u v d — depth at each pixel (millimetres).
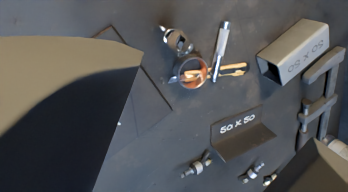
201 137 380
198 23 281
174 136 349
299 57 326
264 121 450
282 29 357
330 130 638
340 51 436
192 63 303
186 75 303
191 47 205
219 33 294
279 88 424
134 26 245
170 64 288
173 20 263
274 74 363
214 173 448
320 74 432
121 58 54
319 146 63
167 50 277
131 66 51
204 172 430
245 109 403
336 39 444
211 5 278
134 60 57
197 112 349
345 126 949
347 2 408
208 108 356
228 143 391
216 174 453
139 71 263
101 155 65
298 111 498
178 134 351
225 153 372
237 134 409
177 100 319
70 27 216
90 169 62
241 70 348
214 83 339
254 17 319
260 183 571
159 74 287
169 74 294
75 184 57
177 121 337
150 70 278
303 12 363
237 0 293
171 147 356
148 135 323
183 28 274
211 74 309
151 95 285
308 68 441
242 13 306
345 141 989
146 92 280
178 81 281
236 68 344
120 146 298
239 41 325
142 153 333
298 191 55
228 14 296
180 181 407
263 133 406
